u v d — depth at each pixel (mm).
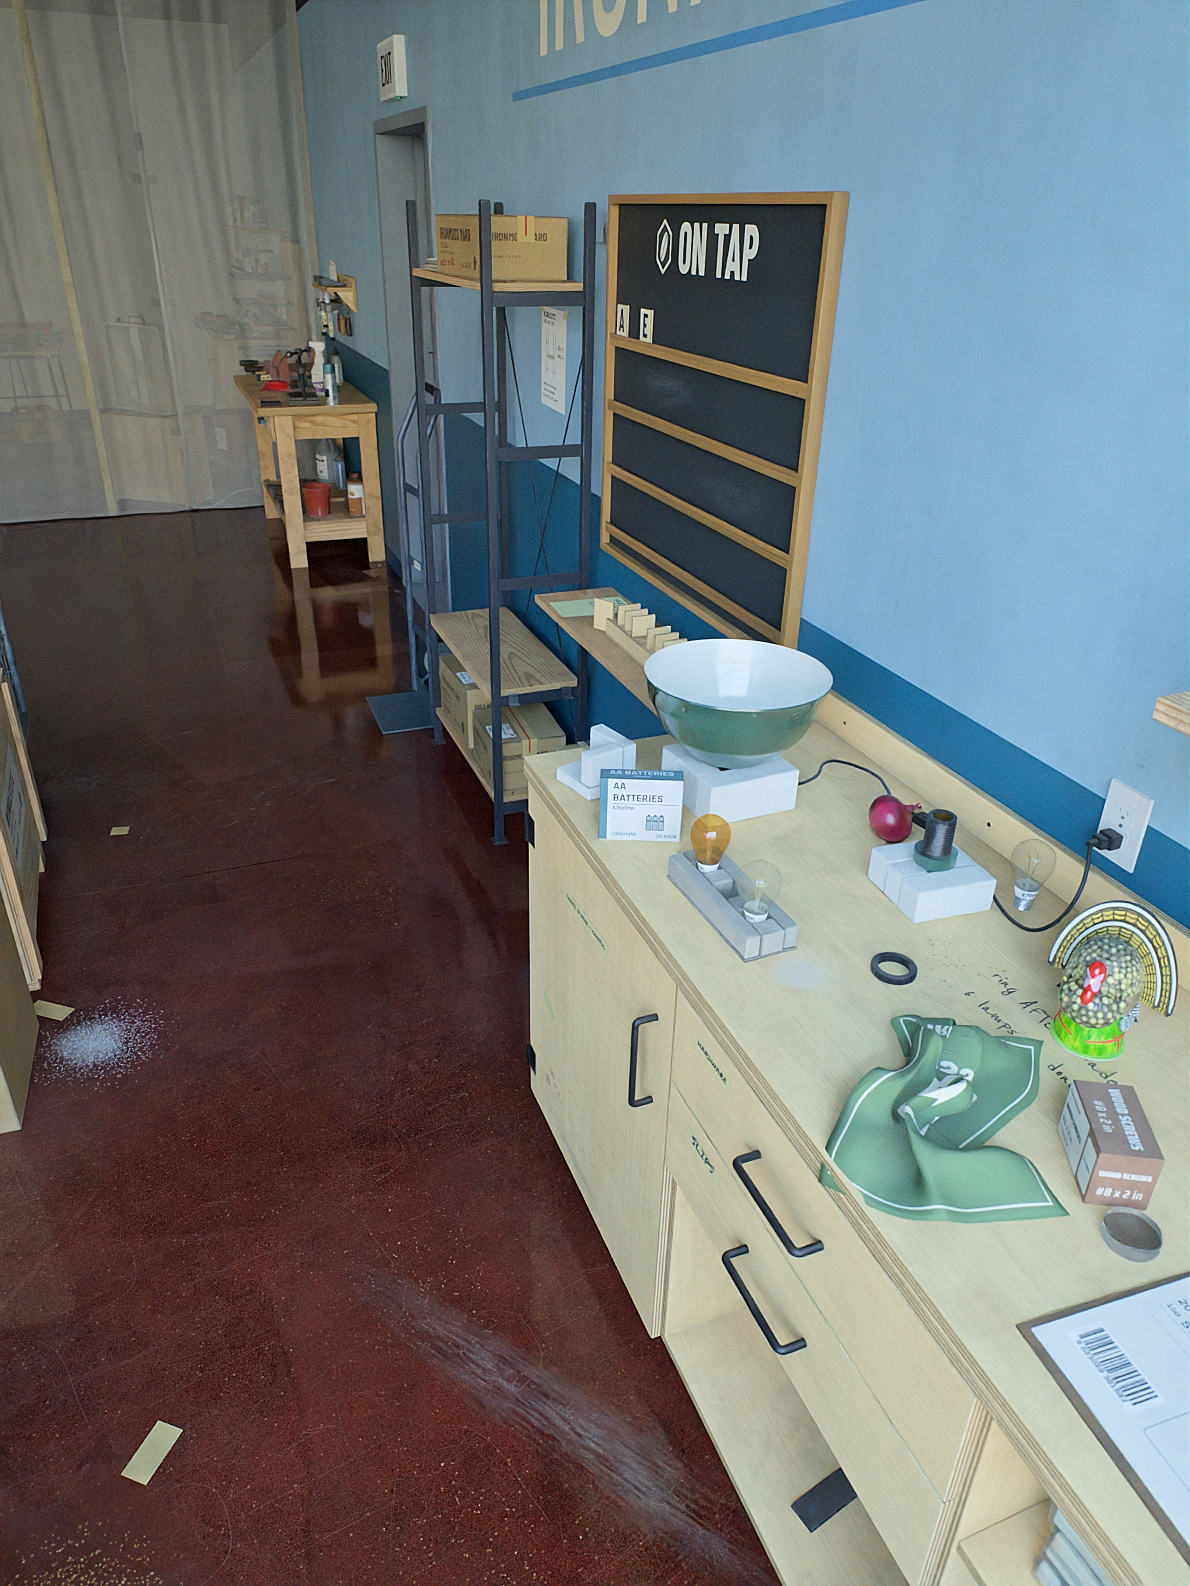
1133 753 1453
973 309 1599
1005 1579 1038
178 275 9718
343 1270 2049
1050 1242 1056
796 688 1834
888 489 1851
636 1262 1831
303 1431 1778
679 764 1807
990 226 1542
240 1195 2199
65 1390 1831
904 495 1814
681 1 2230
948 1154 1100
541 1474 1725
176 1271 2040
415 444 5466
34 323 8937
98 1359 1882
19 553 6165
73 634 5029
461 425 4285
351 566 6069
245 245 9245
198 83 9149
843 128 1811
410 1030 2651
